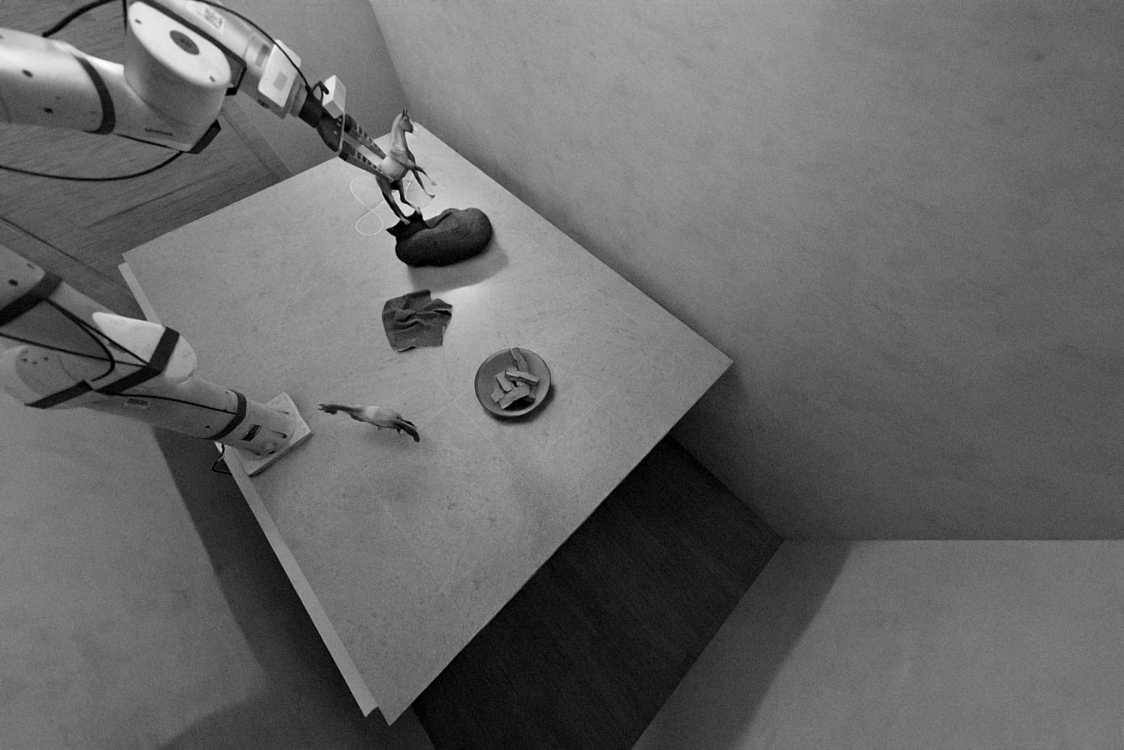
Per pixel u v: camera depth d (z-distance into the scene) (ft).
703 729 3.607
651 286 3.892
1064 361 1.764
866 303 2.300
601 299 3.780
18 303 1.481
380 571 2.621
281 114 2.050
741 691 3.598
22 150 3.583
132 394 1.949
